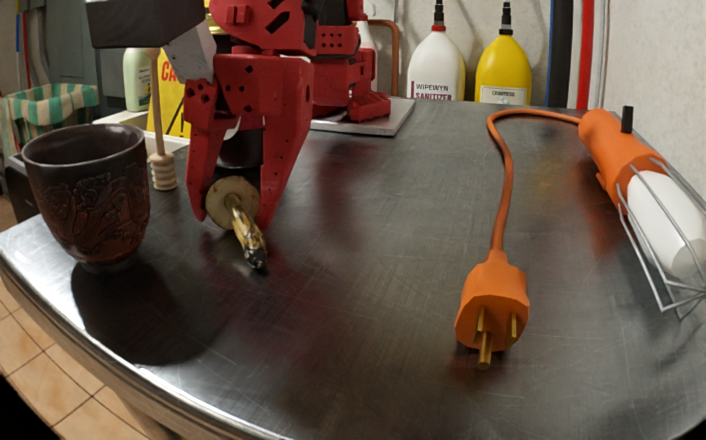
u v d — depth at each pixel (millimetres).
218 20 227
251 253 197
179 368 121
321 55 417
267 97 215
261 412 107
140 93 1019
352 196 294
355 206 278
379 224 254
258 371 128
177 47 200
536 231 237
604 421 88
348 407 114
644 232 174
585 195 283
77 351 129
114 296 155
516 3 1187
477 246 225
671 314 136
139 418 209
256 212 245
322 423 105
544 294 175
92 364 126
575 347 134
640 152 233
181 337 140
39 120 1139
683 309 136
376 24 1280
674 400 81
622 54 565
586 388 109
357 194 297
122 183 163
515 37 1208
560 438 87
